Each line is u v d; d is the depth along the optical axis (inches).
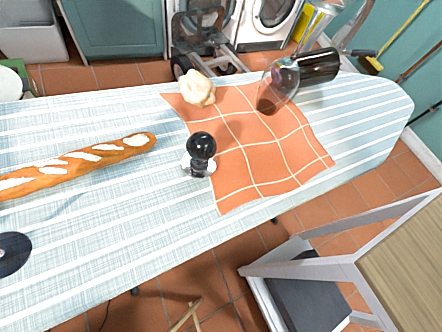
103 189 13.04
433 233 17.28
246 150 17.07
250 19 69.66
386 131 22.78
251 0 64.39
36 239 11.13
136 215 12.79
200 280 42.34
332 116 21.79
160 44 62.67
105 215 12.40
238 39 74.20
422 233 17.01
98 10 49.87
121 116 15.71
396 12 71.23
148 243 12.26
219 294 42.04
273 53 86.08
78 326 35.17
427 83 69.53
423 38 67.18
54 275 10.63
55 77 55.88
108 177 13.44
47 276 10.55
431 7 63.40
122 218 12.54
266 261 41.37
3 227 11.02
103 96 16.13
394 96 26.47
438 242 16.98
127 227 12.38
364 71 85.33
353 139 20.91
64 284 10.57
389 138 22.34
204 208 14.00
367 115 23.31
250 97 20.10
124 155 13.64
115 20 53.02
